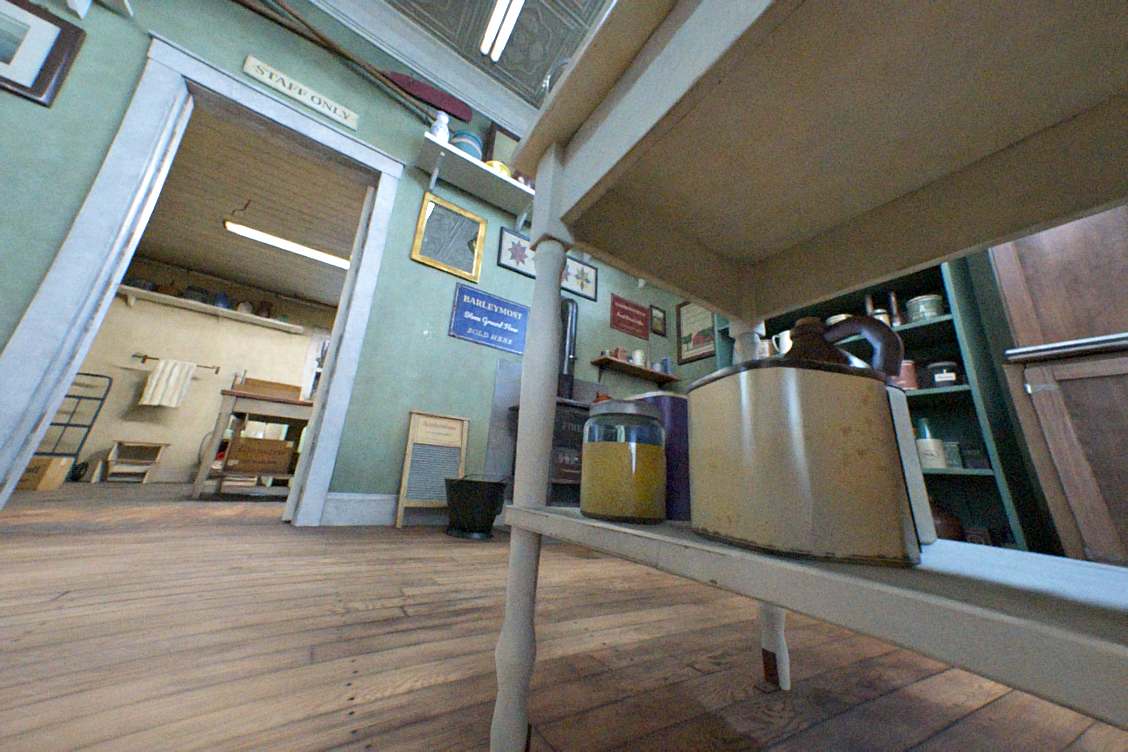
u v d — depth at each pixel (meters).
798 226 0.666
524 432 0.432
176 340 4.984
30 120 1.620
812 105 0.468
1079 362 1.274
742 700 0.540
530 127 0.532
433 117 2.525
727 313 0.732
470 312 2.462
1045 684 0.121
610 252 0.577
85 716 0.451
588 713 0.475
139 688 0.497
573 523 0.320
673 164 0.557
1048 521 1.646
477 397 2.379
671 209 0.644
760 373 0.226
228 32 2.048
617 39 0.413
